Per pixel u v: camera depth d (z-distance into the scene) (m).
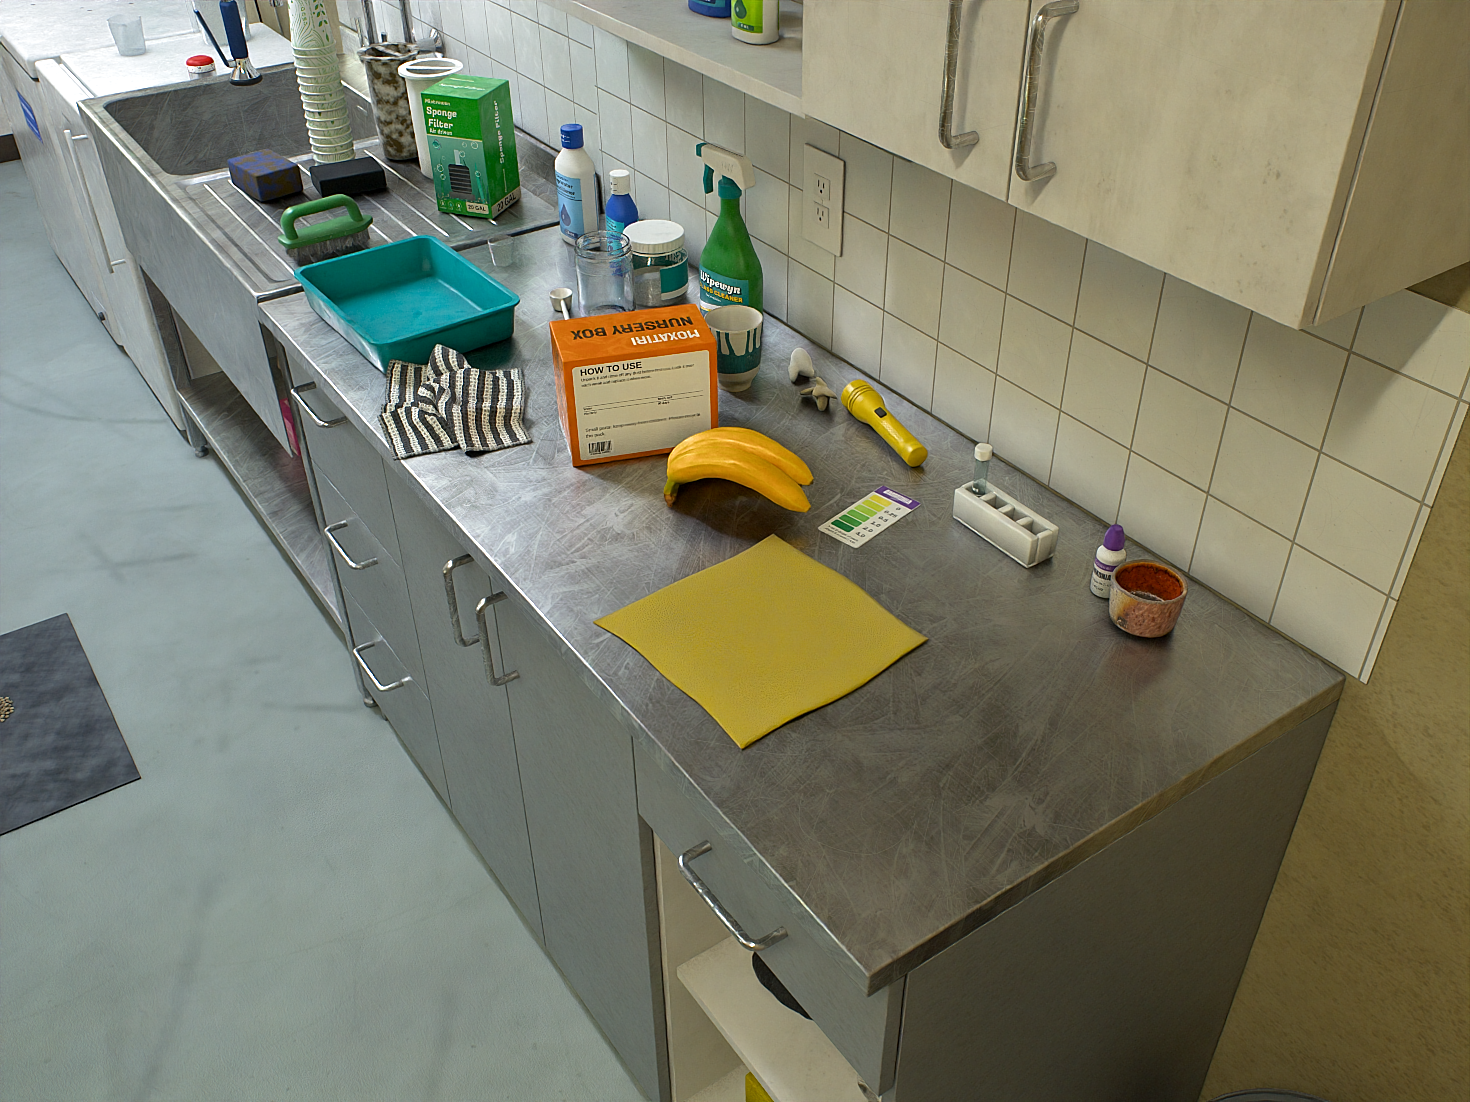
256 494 2.886
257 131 3.072
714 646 1.383
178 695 2.663
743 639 1.392
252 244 2.254
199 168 3.037
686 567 1.498
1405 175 0.930
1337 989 1.515
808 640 1.390
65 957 2.158
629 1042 1.837
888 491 1.617
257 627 2.834
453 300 2.048
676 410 1.659
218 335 2.468
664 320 1.663
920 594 1.455
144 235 2.764
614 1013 1.850
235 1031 2.045
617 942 1.714
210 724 2.595
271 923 2.209
